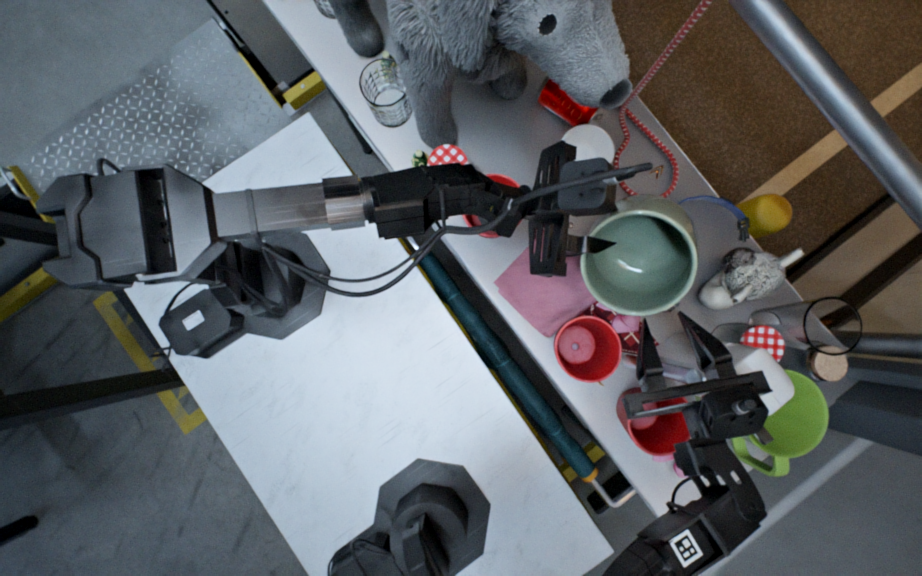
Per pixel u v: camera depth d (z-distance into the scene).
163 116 1.627
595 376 0.696
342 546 0.766
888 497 0.793
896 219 1.704
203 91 1.634
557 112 0.775
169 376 1.240
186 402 1.563
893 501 0.781
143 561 1.525
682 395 0.500
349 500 0.773
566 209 0.397
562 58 0.402
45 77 1.645
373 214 0.406
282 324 0.785
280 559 1.526
